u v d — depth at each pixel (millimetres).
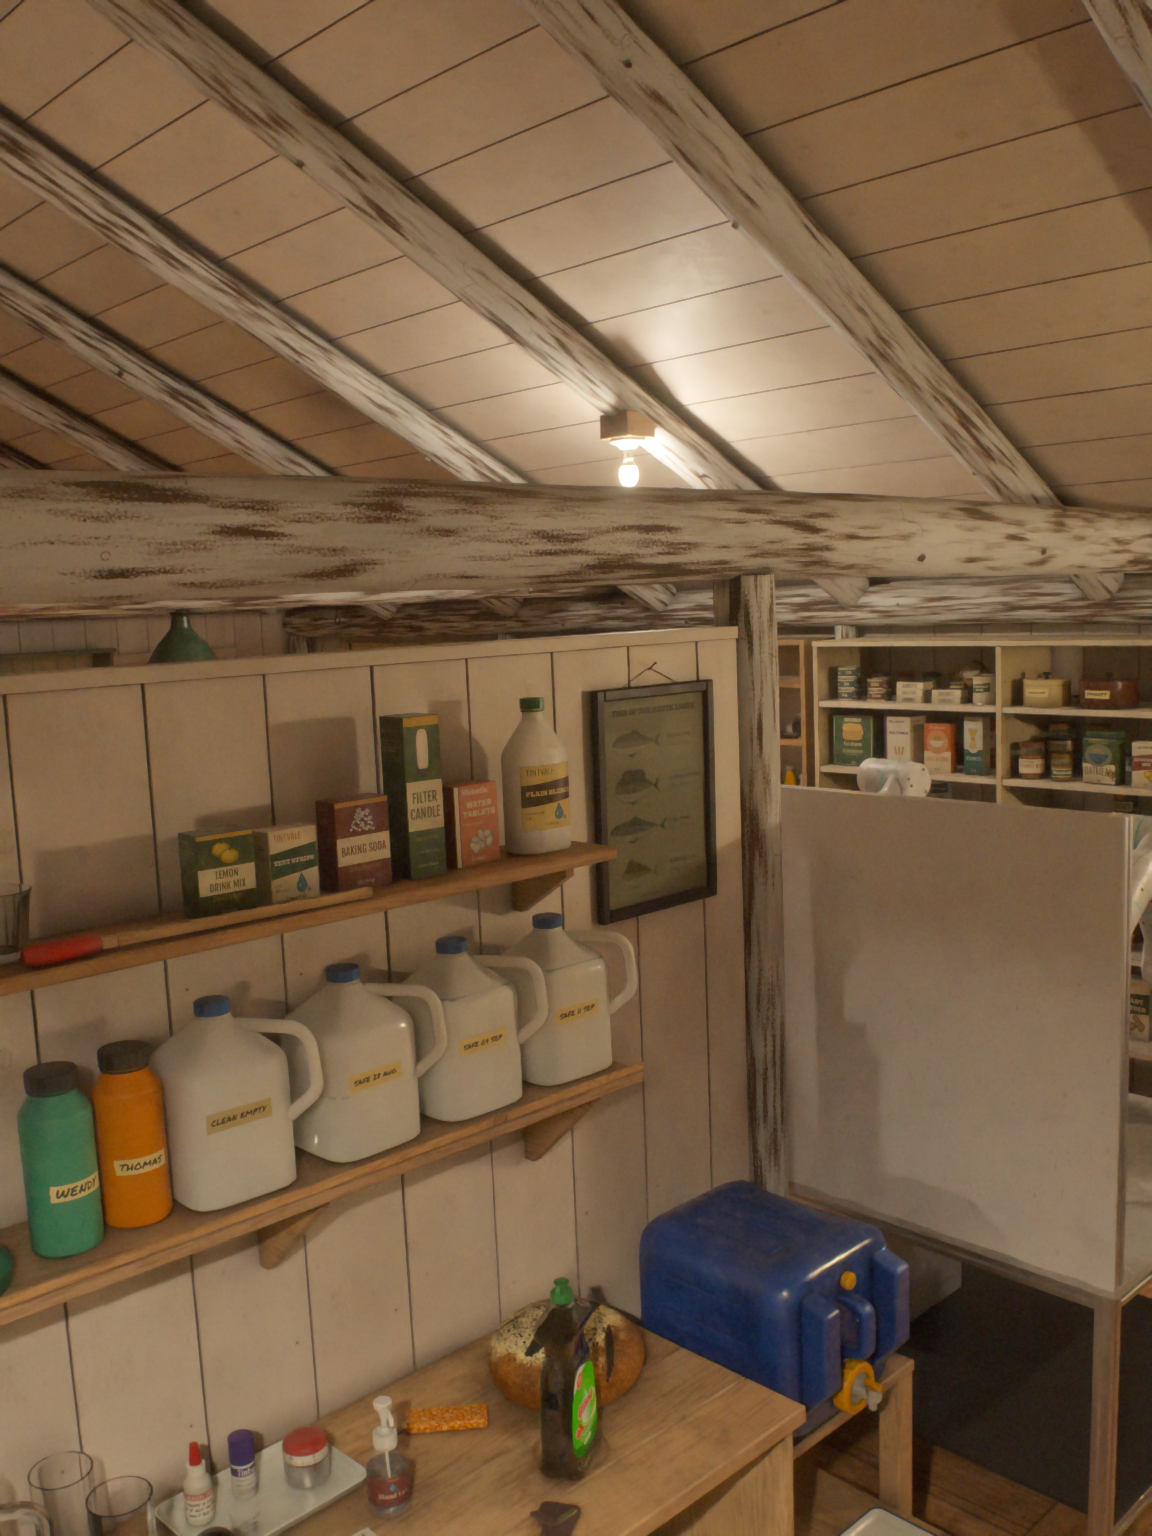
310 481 1856
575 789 2267
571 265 3699
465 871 1958
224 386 5208
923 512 2871
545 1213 2279
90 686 1675
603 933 2108
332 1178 1726
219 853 1703
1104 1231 2375
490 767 2136
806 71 2745
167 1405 1808
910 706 4698
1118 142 2667
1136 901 2752
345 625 7512
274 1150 1709
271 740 1863
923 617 4880
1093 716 4582
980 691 4544
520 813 2050
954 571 3016
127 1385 1766
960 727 4960
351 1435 1934
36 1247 1557
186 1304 1820
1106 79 2523
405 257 3913
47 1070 1561
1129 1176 2842
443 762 2071
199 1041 1682
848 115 2830
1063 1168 2424
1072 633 4603
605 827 2296
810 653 5159
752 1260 2191
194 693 1778
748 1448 1872
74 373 5531
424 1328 2112
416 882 1894
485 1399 2013
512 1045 1982
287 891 1780
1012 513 3136
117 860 1717
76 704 1668
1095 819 2311
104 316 4910
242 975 1853
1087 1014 2362
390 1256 2058
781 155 3015
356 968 1848
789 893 2818
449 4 2861
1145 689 4440
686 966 2489
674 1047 2480
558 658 2222
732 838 2557
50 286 4797
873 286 3351
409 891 1836
